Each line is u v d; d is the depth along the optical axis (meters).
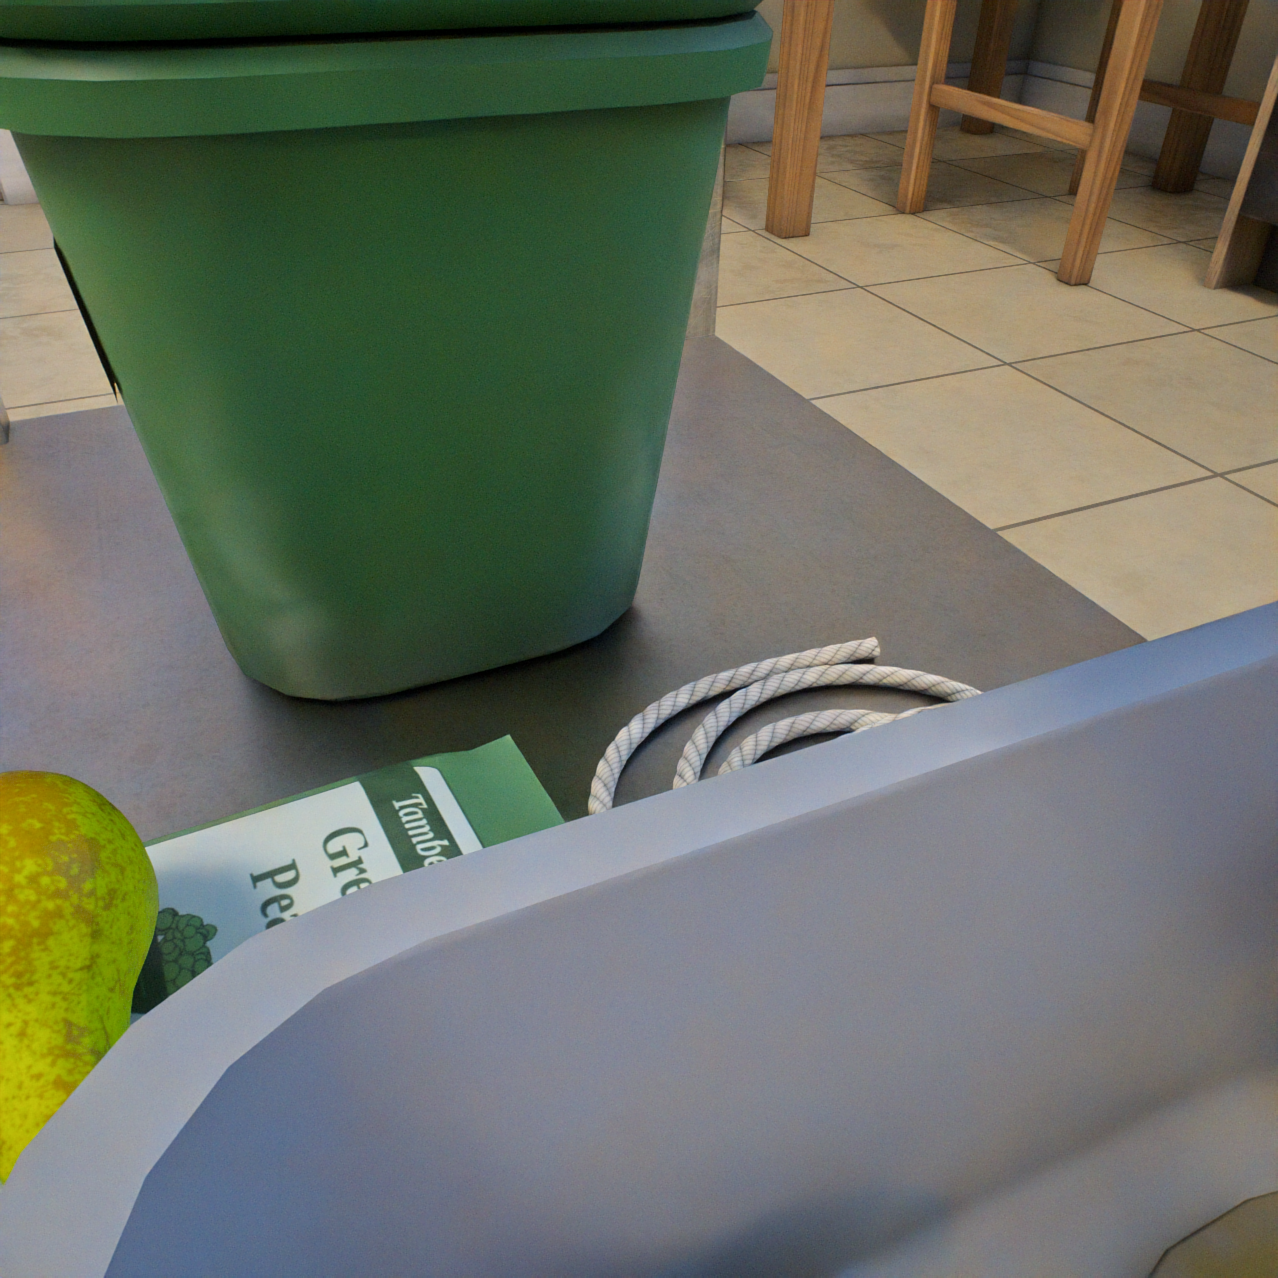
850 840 0.167
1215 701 0.192
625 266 0.338
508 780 0.348
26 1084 0.208
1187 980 0.242
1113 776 0.189
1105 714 0.181
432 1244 0.168
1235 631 0.201
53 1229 0.110
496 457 0.363
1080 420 1.118
